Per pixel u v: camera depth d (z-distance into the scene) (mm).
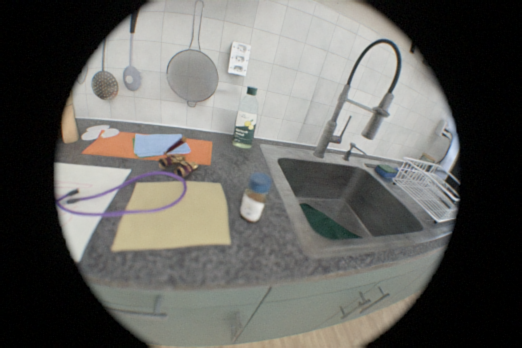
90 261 227
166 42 536
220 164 540
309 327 731
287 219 407
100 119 622
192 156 541
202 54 579
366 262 346
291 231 379
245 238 339
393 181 748
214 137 696
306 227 395
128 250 263
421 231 470
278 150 722
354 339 902
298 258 326
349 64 675
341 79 707
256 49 599
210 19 522
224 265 285
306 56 637
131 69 503
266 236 354
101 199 328
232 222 365
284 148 753
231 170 526
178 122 699
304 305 477
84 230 263
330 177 778
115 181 379
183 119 696
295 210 436
